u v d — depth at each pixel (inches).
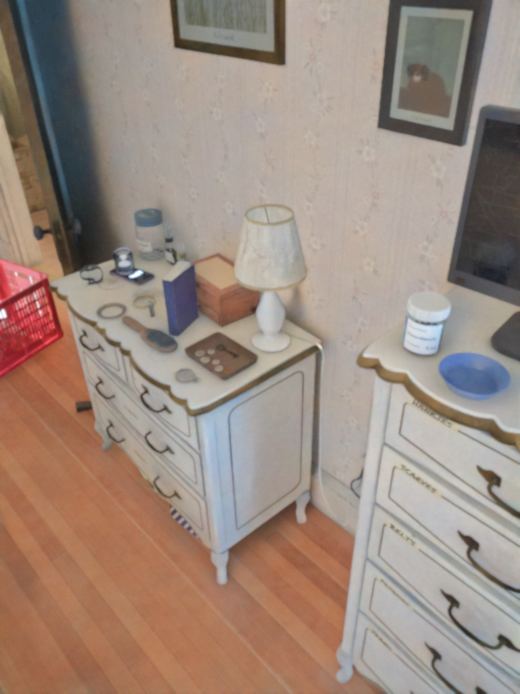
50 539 77.45
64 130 91.31
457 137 42.40
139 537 77.40
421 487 38.13
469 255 35.95
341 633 66.15
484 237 34.72
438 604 42.00
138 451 74.57
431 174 46.25
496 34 38.26
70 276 74.17
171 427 61.32
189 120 66.53
